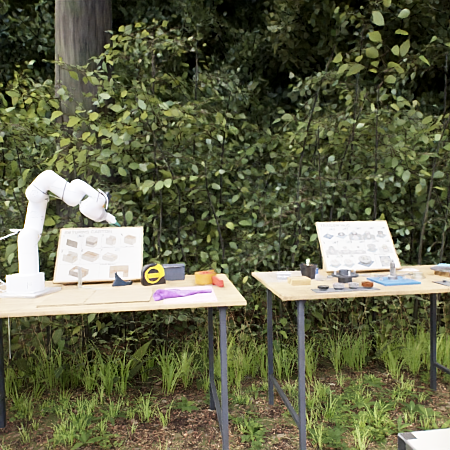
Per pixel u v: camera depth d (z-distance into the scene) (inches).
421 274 78.21
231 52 231.94
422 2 194.79
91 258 82.37
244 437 75.45
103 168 101.51
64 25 134.29
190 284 77.77
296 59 239.34
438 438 28.14
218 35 251.46
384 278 77.13
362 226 92.74
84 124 135.30
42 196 70.93
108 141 105.88
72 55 134.10
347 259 87.94
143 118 104.31
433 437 28.28
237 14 259.67
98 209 74.08
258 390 95.95
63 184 71.68
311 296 65.61
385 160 115.78
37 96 136.46
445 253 132.41
